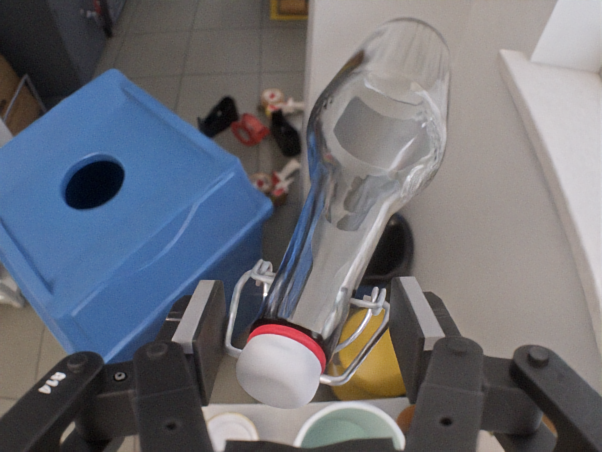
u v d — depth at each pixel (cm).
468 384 8.5
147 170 83.0
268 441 7.6
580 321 53.3
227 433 65.0
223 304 14.1
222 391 139.9
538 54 62.6
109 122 89.4
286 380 11.6
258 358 11.8
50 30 171.7
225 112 189.8
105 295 68.7
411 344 11.2
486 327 84.1
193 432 6.9
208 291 13.0
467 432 6.6
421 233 127.5
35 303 80.6
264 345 12.1
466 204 94.4
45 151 84.4
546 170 54.7
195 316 11.7
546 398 7.8
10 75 179.0
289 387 11.7
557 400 7.6
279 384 11.7
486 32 78.3
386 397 110.0
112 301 70.7
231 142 192.8
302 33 234.5
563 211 51.0
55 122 86.4
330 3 83.1
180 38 231.5
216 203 79.6
